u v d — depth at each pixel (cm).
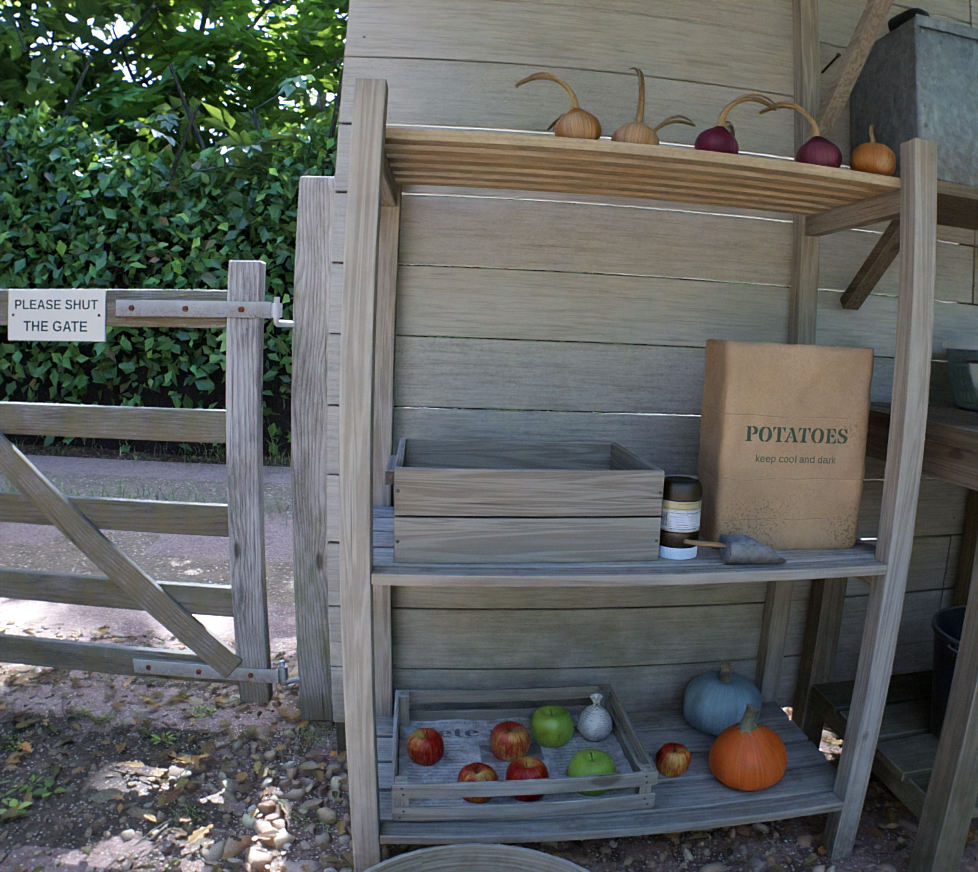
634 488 111.4
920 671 155.6
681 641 156.4
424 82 138.6
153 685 170.6
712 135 109.5
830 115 135.2
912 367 108.2
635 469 123.6
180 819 118.9
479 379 145.7
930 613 164.1
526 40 140.0
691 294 149.2
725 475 118.3
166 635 203.9
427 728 130.5
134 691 167.0
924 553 162.1
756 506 119.1
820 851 118.6
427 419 145.4
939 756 105.2
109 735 145.3
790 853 120.6
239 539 153.4
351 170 95.7
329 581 146.1
